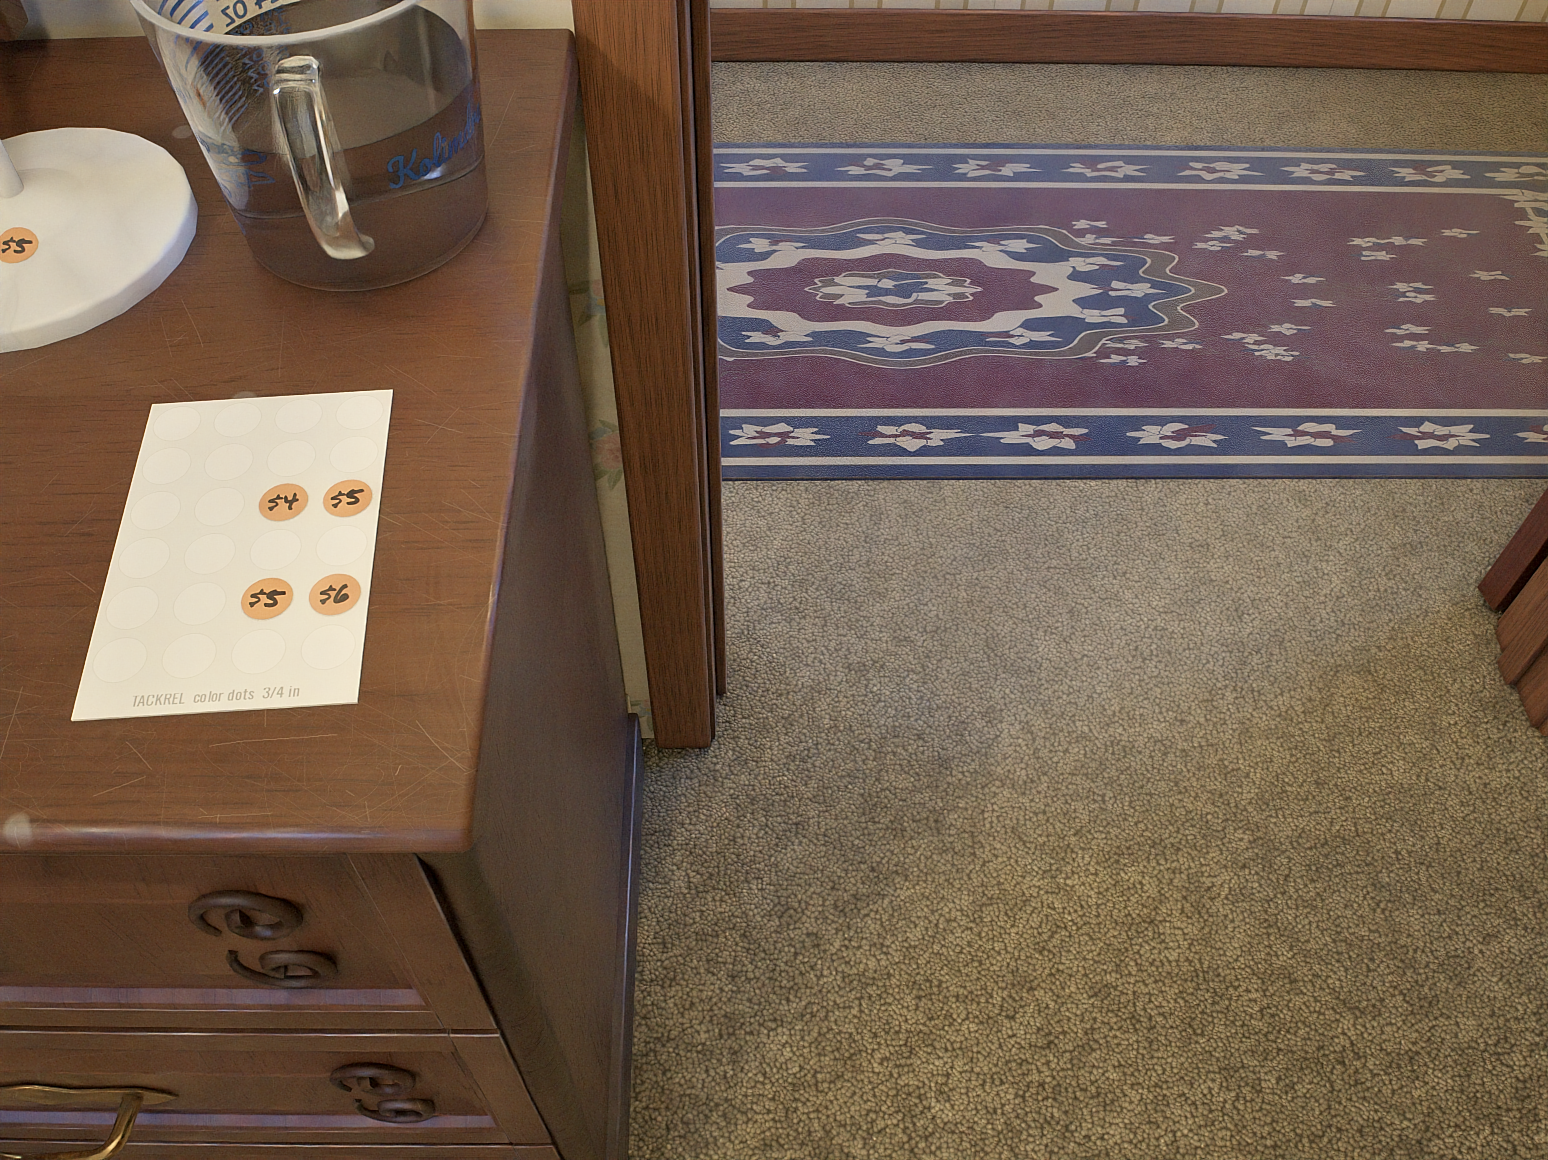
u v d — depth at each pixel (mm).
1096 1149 1136
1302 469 1597
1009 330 1735
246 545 507
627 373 942
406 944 563
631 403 966
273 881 522
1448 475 1596
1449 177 1947
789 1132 1143
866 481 1586
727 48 2086
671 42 739
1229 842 1310
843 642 1448
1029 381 1679
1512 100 2082
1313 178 1938
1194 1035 1195
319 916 551
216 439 539
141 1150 844
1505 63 2112
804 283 1785
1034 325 1741
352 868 504
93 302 573
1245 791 1344
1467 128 2033
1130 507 1566
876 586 1494
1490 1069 1176
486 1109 773
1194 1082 1170
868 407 1650
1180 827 1319
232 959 573
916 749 1370
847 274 1797
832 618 1467
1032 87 2076
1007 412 1647
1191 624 1466
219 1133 809
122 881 521
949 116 2026
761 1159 1130
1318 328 1745
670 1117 1150
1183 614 1474
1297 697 1411
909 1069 1176
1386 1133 1143
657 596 1155
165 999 627
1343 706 1404
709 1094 1162
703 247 936
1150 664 1435
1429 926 1257
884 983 1223
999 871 1290
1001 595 1488
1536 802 1337
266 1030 660
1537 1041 1190
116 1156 878
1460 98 2082
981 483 1585
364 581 497
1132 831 1317
